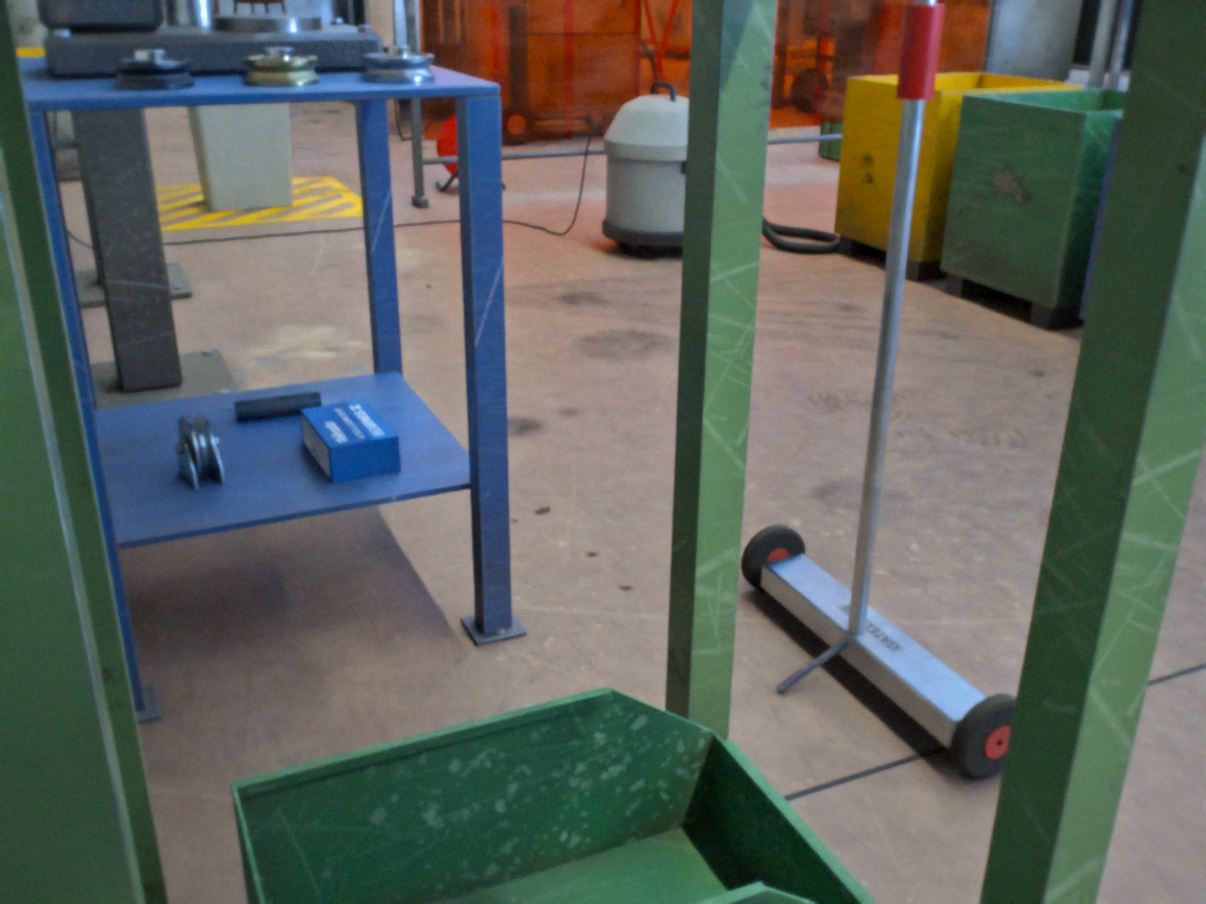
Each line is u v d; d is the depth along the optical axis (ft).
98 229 7.111
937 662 4.490
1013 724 1.874
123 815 1.157
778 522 6.055
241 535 5.852
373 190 5.727
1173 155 1.441
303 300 9.875
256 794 2.341
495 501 4.762
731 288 2.599
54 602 1.019
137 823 2.466
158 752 4.251
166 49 4.180
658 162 10.903
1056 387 8.044
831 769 4.204
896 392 7.914
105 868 1.137
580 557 5.676
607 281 10.571
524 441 7.036
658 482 6.504
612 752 2.705
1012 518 6.129
